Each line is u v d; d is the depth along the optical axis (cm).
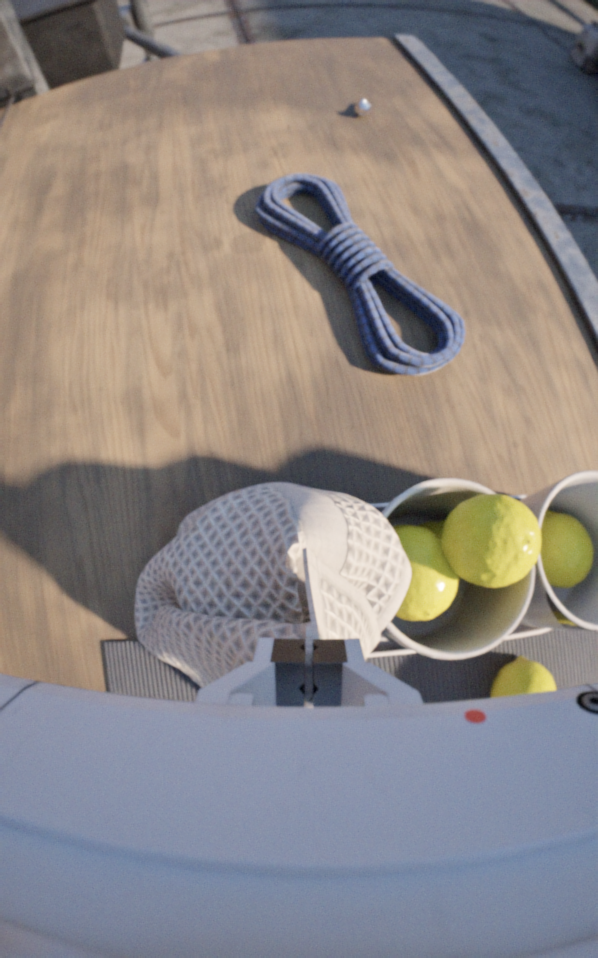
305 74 57.5
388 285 43.9
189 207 48.8
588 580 33.5
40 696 7.5
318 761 6.2
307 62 58.8
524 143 123.9
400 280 42.2
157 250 47.1
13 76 56.9
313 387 42.5
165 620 24.2
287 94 55.6
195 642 21.4
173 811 5.1
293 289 45.3
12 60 53.5
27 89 58.6
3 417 42.3
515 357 43.3
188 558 25.9
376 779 5.8
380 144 51.9
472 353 43.4
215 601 23.8
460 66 139.0
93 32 64.0
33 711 7.0
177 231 47.8
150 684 35.7
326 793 5.5
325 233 43.9
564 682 35.0
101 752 6.2
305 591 22.1
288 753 6.5
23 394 42.9
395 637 24.8
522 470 40.4
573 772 5.2
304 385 42.5
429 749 6.4
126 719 7.1
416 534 27.6
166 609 25.8
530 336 44.0
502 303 45.0
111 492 40.2
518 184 48.9
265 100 55.2
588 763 5.3
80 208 49.6
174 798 5.3
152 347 43.8
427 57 58.5
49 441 41.5
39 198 50.8
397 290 43.4
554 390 42.4
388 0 161.8
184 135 53.0
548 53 150.2
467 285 45.5
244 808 5.2
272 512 23.8
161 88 57.3
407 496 27.3
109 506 39.9
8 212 50.4
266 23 150.0
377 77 57.4
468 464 40.5
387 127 53.1
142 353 43.7
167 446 41.2
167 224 48.2
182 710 7.6
